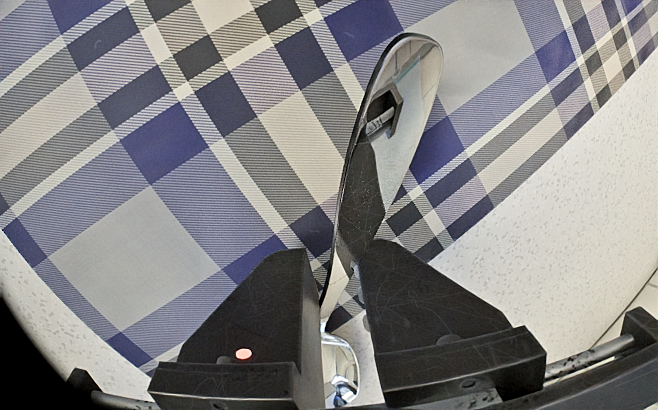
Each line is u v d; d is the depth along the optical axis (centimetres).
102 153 12.0
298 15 15.8
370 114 11.2
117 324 11.7
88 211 11.6
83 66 11.5
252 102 15.1
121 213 12.3
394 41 10.8
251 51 14.9
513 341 7.7
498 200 21.7
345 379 16.9
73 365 10.1
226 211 14.6
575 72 24.3
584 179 25.8
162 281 13.1
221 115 14.5
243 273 15.0
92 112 11.8
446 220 20.0
